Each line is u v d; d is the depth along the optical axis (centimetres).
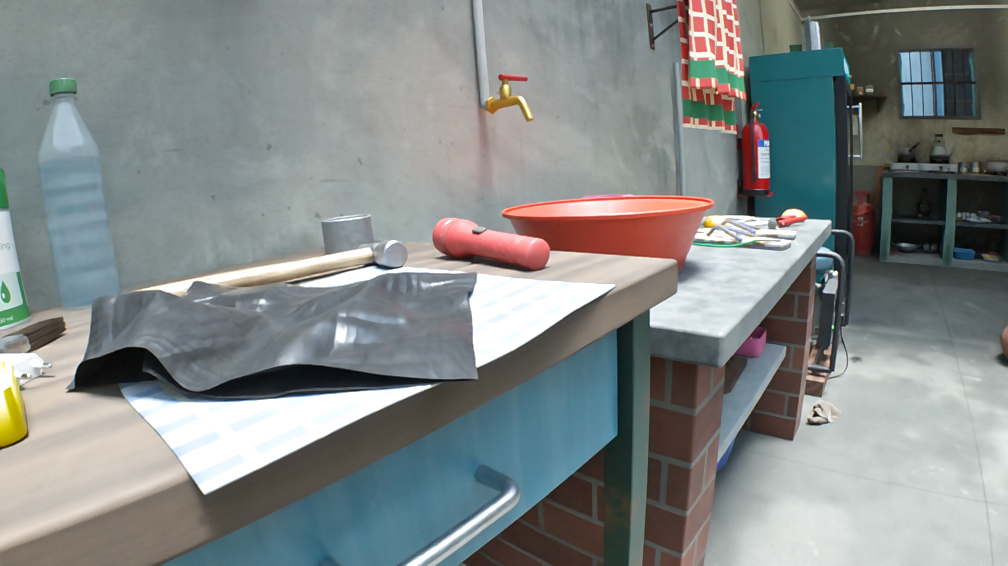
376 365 21.7
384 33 82.0
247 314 30.1
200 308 27.0
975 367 163.9
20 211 43.8
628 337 44.1
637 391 45.5
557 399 37.6
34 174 44.6
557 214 102.3
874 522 99.3
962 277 296.0
